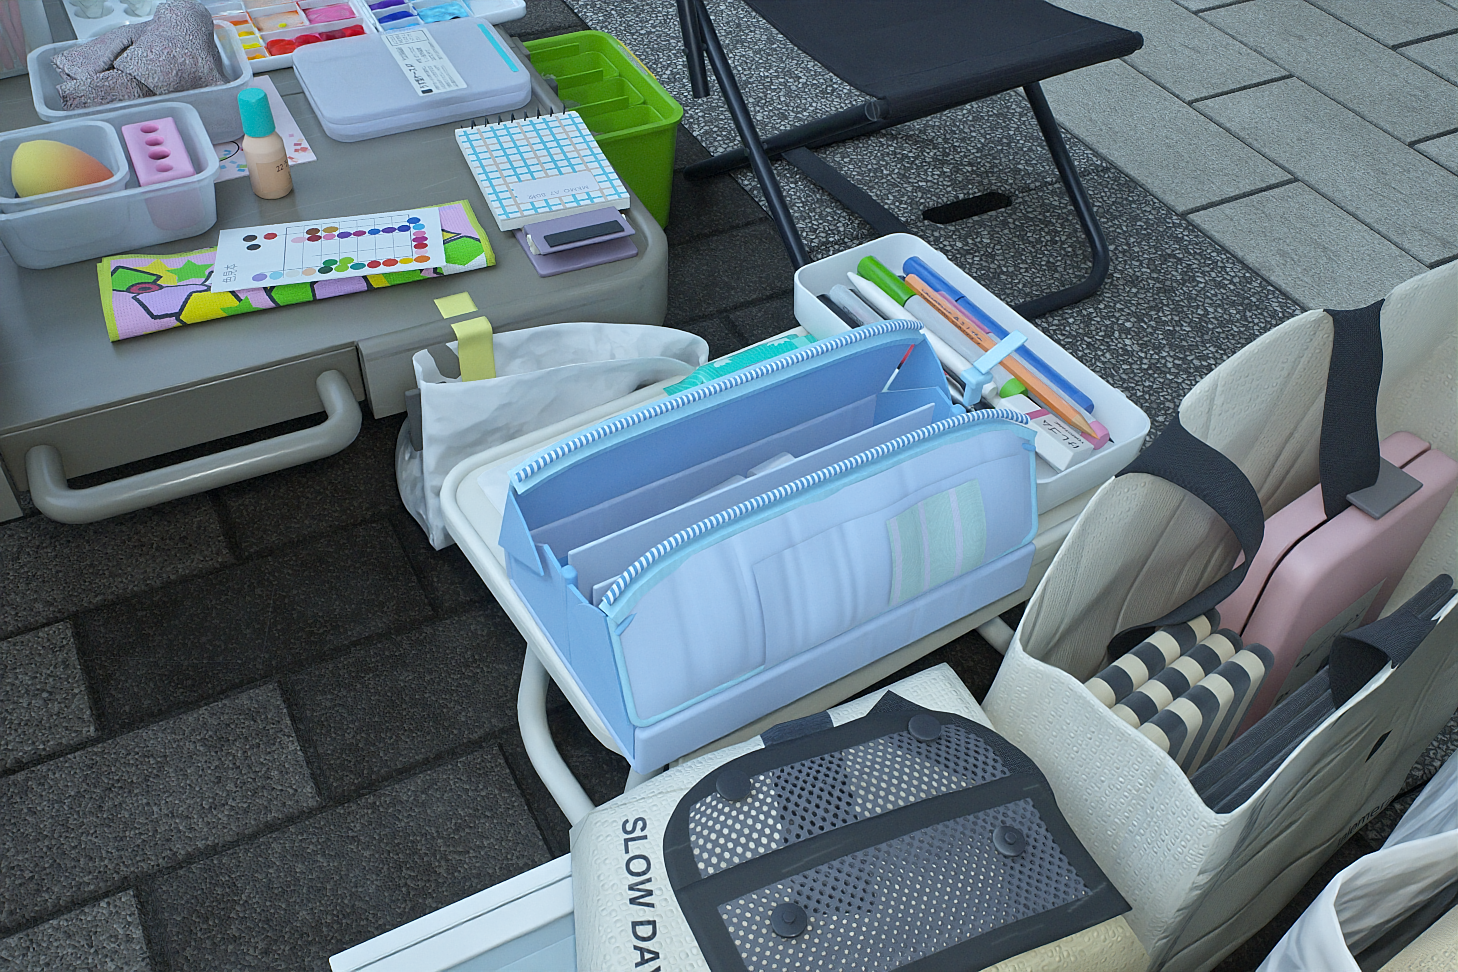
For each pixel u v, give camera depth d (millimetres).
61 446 633
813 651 553
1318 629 637
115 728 767
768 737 523
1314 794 605
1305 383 594
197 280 688
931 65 941
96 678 792
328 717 776
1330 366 563
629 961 449
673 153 1087
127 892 695
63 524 874
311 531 879
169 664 798
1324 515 600
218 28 875
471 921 514
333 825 727
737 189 1193
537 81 854
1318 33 1465
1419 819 478
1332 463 587
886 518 535
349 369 680
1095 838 563
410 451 798
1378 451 587
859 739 523
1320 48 1440
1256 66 1403
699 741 545
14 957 667
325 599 839
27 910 685
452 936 510
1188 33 1451
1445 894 618
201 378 644
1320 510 602
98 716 774
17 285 689
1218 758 577
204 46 759
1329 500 595
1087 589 601
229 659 803
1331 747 578
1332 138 1303
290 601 837
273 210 747
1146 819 535
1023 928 478
